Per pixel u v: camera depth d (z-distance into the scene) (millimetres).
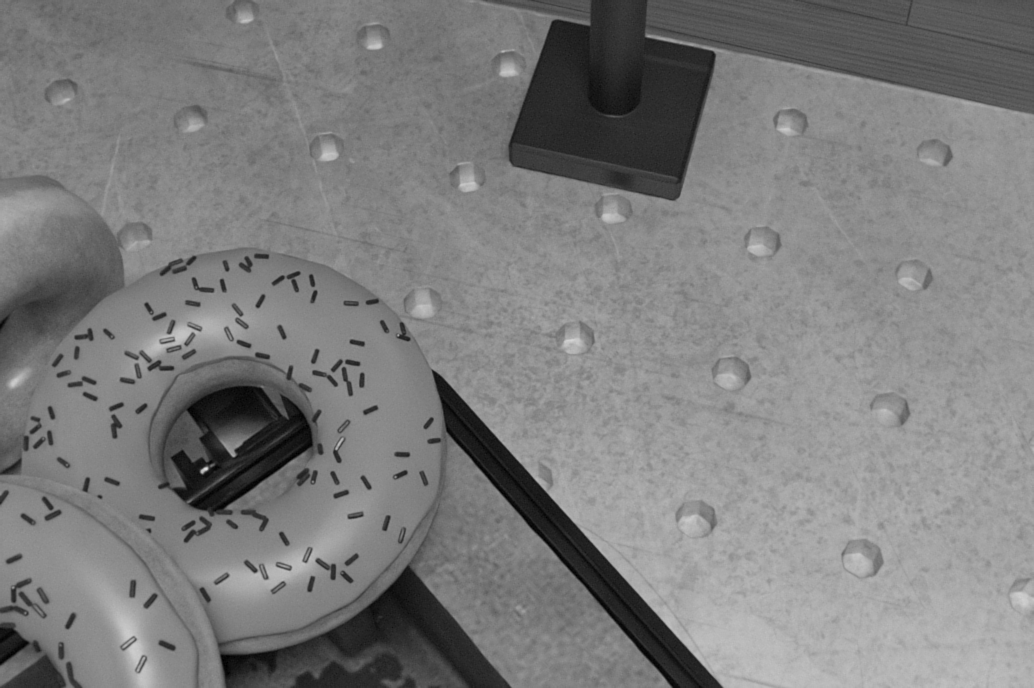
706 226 522
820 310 505
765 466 478
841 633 451
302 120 547
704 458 480
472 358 499
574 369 496
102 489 365
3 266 407
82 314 454
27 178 432
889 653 448
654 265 515
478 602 390
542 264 516
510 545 397
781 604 456
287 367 386
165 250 521
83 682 321
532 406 490
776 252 517
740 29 1528
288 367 385
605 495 475
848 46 1515
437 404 385
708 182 531
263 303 388
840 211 524
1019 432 482
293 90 554
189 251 521
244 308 388
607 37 495
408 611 439
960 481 474
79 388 376
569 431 485
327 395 380
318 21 569
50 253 419
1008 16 1532
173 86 556
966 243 517
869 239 518
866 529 467
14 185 425
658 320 505
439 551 396
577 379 494
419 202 529
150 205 530
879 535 466
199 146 542
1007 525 467
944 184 529
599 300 509
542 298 509
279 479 407
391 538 367
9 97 555
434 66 558
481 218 525
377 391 378
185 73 559
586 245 519
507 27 566
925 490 473
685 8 1542
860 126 542
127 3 576
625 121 529
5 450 460
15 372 462
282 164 538
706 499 473
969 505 470
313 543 361
